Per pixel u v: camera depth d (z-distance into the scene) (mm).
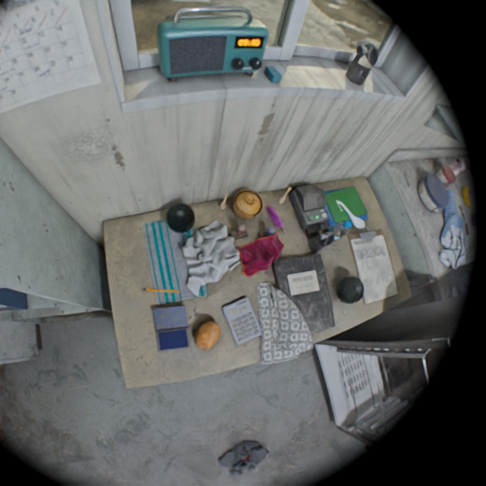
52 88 405
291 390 1338
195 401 1326
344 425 1041
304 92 539
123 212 958
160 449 1187
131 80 520
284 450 1163
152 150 662
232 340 808
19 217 524
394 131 749
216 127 627
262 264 874
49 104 439
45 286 590
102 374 1379
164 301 858
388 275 883
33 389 1298
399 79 557
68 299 715
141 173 749
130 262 914
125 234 957
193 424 1263
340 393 1155
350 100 582
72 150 585
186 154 710
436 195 798
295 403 1300
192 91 502
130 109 508
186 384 1370
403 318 853
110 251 929
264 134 686
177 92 500
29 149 535
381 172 1005
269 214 996
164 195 904
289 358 773
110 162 668
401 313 937
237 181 917
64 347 1434
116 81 434
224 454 1173
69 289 741
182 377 757
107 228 965
